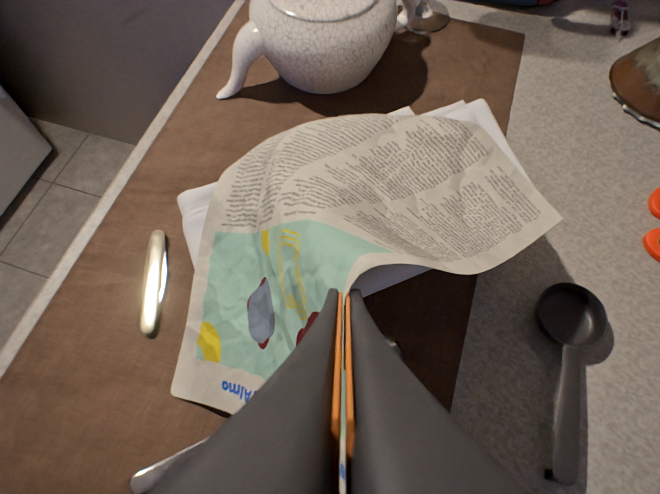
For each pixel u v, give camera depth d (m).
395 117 0.287
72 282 0.336
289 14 0.354
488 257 0.231
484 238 0.245
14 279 1.320
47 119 1.583
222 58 0.445
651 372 0.305
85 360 0.310
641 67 0.394
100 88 1.318
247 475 0.054
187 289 0.334
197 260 0.315
